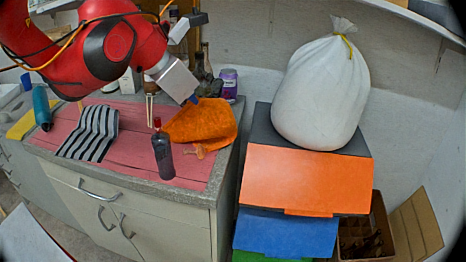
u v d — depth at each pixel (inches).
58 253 14.83
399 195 39.03
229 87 29.96
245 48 30.06
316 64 20.64
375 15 22.86
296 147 24.96
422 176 34.61
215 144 23.82
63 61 11.24
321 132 22.37
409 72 25.49
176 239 27.35
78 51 10.25
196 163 21.97
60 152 21.77
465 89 22.30
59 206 37.45
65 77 11.53
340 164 23.36
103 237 35.87
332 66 19.94
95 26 10.61
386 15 22.30
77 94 12.98
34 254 13.79
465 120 22.46
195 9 16.42
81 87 12.02
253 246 30.14
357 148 24.83
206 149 23.16
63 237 45.44
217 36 29.83
